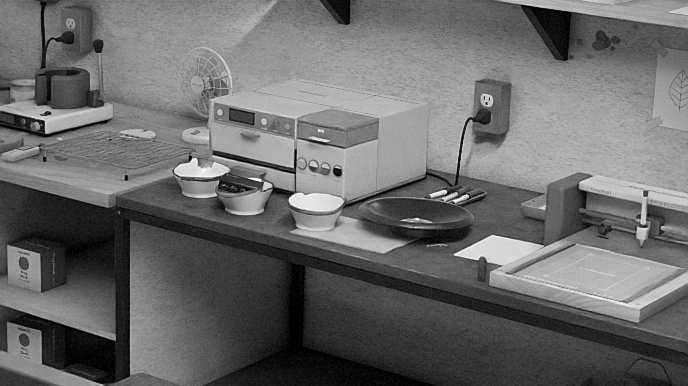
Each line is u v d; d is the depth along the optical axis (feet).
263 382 14.687
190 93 14.896
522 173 13.842
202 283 14.454
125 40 16.062
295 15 14.853
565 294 11.206
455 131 14.135
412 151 13.780
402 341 14.880
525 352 14.166
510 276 11.432
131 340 13.859
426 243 12.387
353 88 14.648
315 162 13.209
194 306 14.425
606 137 13.338
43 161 14.151
